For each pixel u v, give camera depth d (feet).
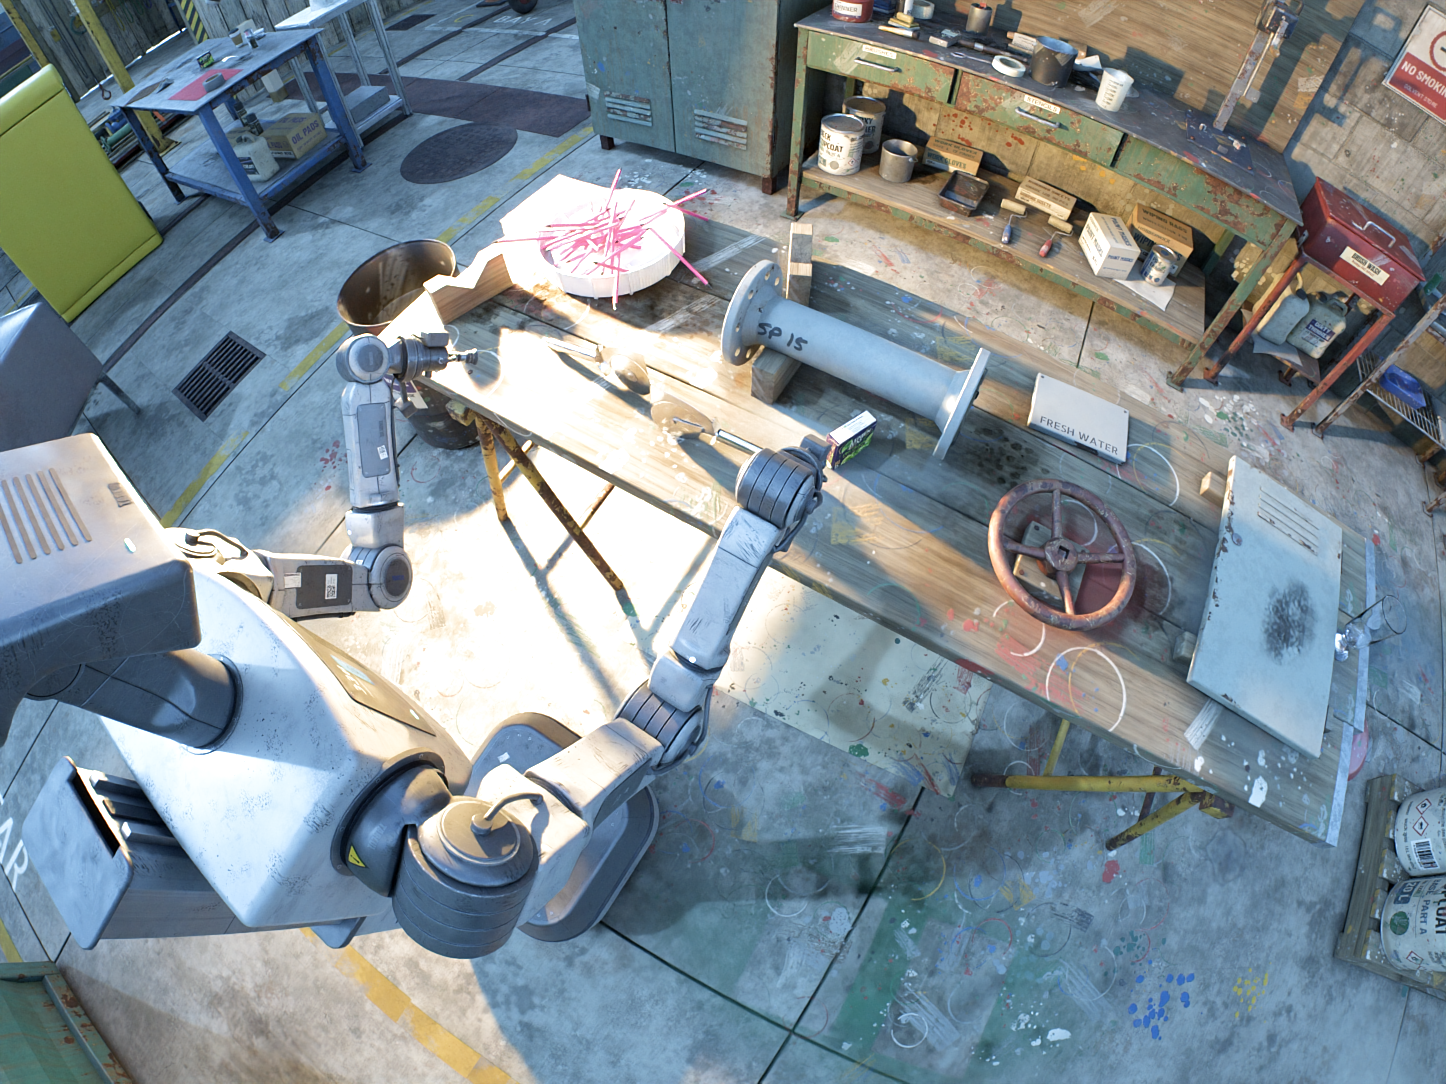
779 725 5.130
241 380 7.145
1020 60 5.623
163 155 11.576
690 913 4.401
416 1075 3.624
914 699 5.208
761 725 5.132
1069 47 5.139
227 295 8.098
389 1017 3.848
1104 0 5.195
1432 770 4.398
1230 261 6.861
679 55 7.210
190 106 6.286
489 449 4.529
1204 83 5.253
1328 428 6.740
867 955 4.211
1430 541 5.841
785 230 8.220
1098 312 7.574
